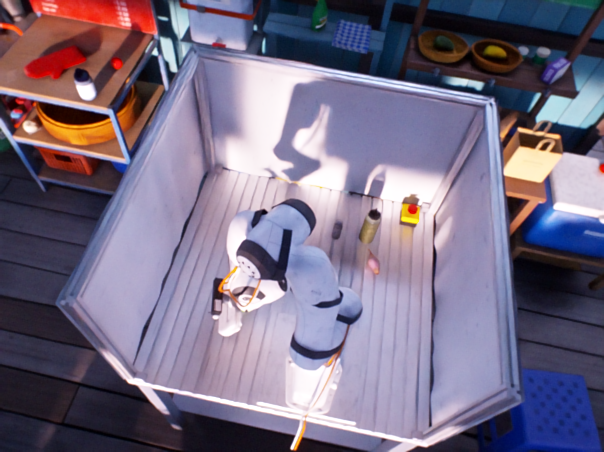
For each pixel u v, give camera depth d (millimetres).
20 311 2487
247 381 1485
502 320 1016
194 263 1708
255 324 1606
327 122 1649
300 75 1460
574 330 2641
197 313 1601
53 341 2411
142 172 1201
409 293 1709
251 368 1509
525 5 2166
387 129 1627
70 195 2924
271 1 2214
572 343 2596
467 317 1324
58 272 2628
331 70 1453
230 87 1602
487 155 1318
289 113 1649
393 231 1847
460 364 1308
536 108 2401
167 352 1520
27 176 2987
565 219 2350
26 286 2567
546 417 1892
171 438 2191
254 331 1579
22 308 2497
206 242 1762
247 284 1361
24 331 2429
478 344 1211
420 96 1441
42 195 2910
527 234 2550
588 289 2797
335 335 1178
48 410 2224
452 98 1423
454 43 2157
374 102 1536
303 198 1909
